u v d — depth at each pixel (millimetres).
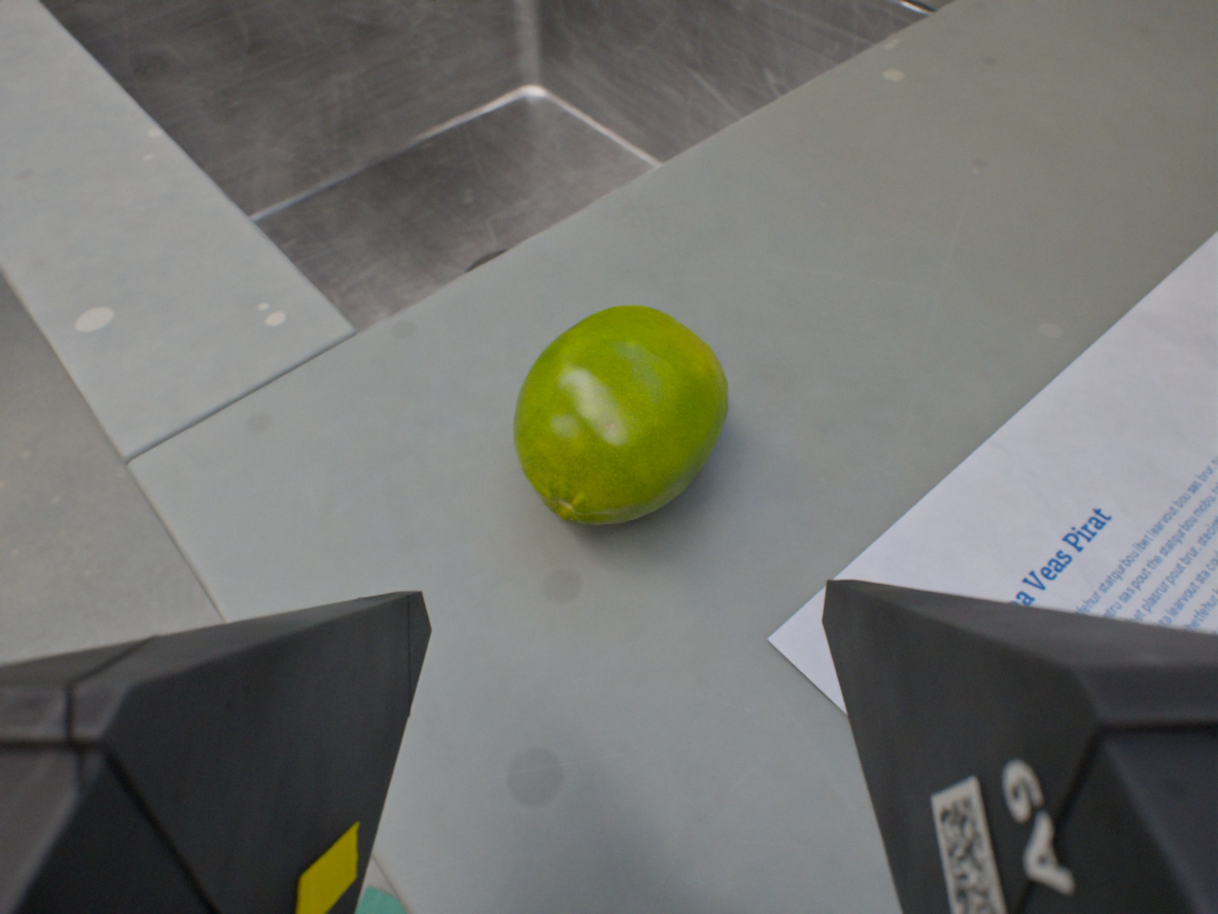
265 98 668
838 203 334
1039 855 71
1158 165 342
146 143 373
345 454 266
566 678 219
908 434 264
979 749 83
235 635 100
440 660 223
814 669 218
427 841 197
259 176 706
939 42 405
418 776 206
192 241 331
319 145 725
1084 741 63
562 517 224
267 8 627
